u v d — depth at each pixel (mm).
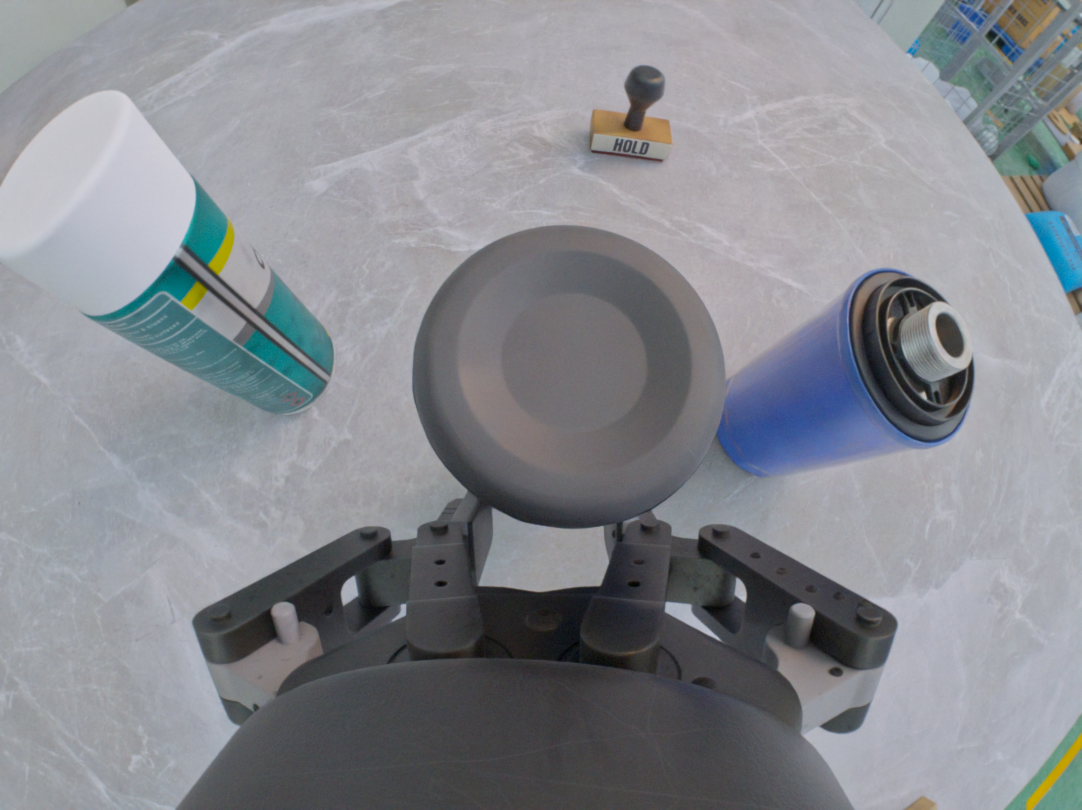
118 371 245
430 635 61
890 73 392
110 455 230
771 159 321
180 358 146
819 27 401
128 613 205
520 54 336
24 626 188
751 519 247
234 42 338
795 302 286
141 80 325
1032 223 1109
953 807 190
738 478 253
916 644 229
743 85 346
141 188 90
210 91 316
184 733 189
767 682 57
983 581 241
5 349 240
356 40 336
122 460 230
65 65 345
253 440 241
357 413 249
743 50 364
